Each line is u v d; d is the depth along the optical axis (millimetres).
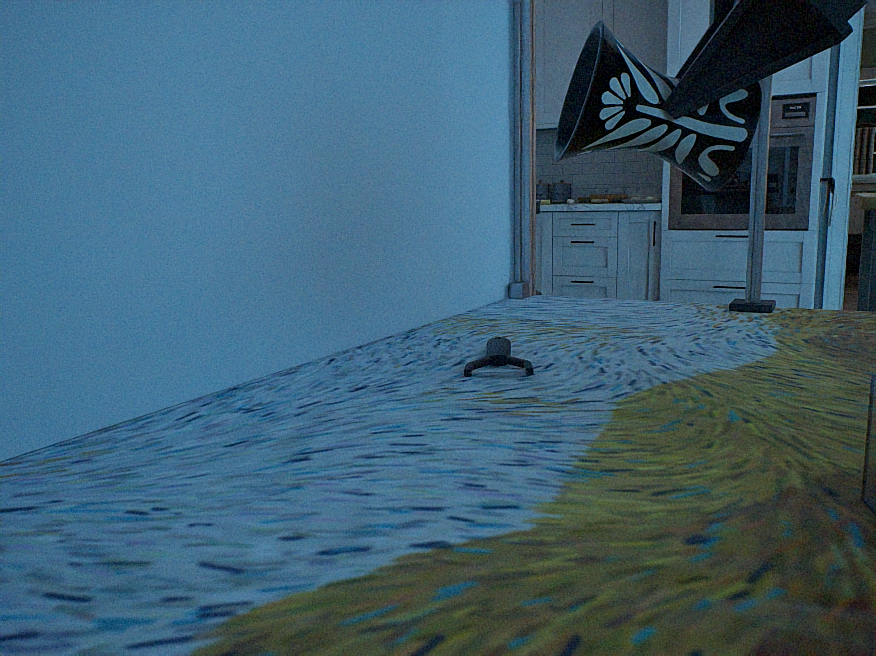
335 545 388
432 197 1041
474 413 618
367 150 895
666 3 4511
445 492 455
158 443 558
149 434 580
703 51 364
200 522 420
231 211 705
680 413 606
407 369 780
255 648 301
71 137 556
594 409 622
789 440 535
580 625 312
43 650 302
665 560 365
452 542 389
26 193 529
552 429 572
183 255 657
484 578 352
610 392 674
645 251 4551
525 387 697
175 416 627
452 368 780
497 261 1248
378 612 325
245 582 353
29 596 344
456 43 1073
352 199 874
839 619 312
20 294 529
